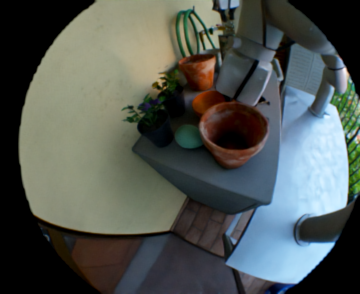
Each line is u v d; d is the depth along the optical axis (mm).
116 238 362
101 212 312
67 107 176
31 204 82
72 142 207
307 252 180
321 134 404
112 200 352
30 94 72
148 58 331
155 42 323
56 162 173
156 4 233
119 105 305
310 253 170
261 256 243
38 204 108
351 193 2913
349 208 74
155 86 297
